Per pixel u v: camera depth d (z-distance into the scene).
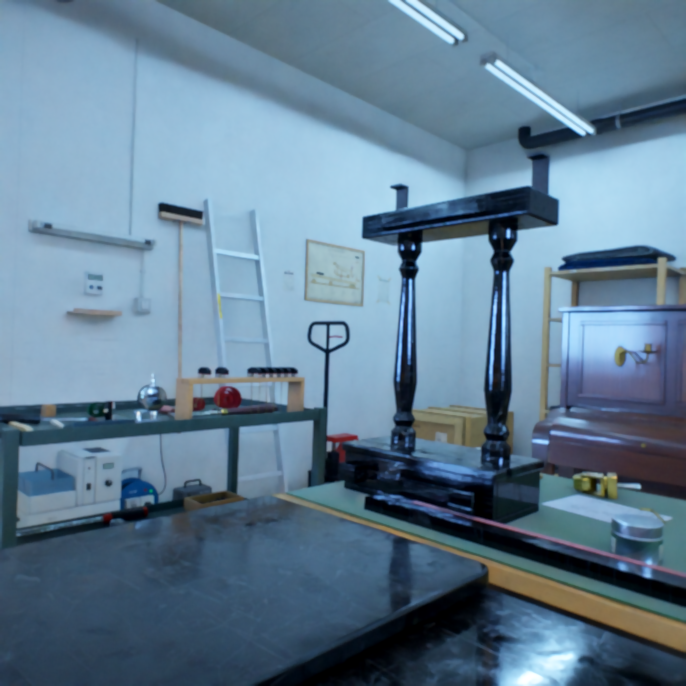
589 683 0.502
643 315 2.361
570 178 4.936
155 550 0.714
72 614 0.539
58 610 0.546
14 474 1.036
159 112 3.391
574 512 1.009
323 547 0.740
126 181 3.259
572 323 2.570
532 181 1.010
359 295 4.633
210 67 3.626
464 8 3.329
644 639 0.660
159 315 3.419
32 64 2.903
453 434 4.411
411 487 1.011
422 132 5.177
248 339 3.580
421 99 4.561
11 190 2.848
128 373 3.292
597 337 2.488
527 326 5.181
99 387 3.177
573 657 0.544
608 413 2.385
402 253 1.149
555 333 4.994
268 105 3.954
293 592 0.600
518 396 5.226
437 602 0.603
